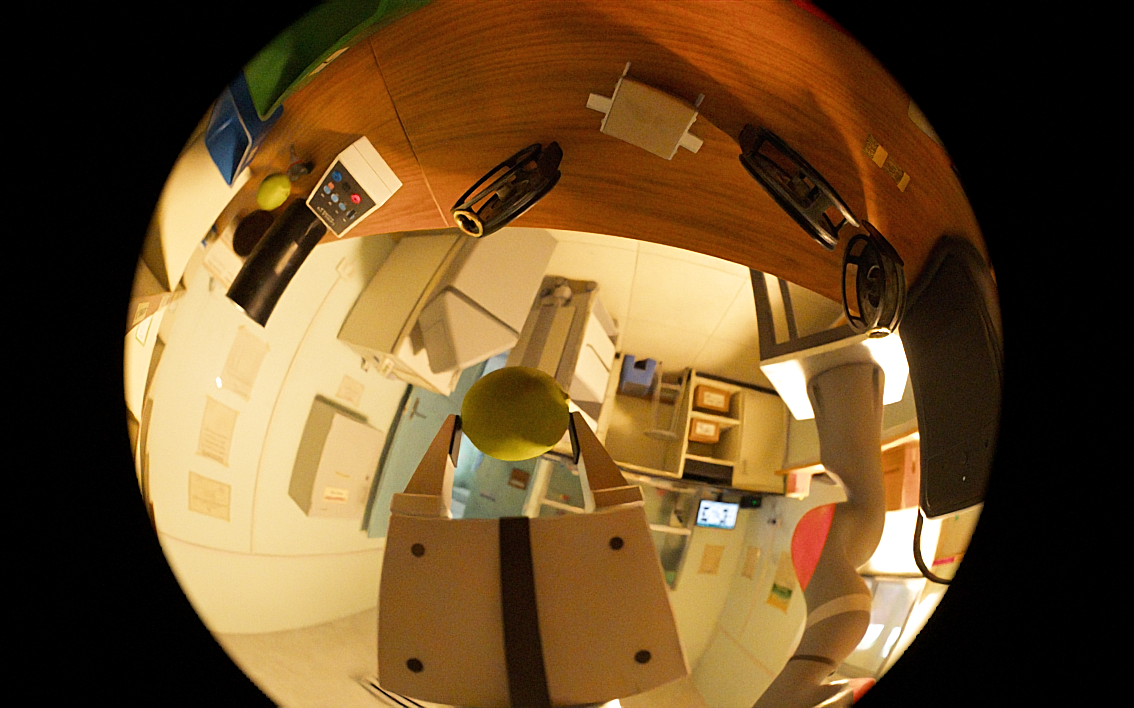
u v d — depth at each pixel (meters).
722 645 1.284
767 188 0.097
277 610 0.488
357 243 1.204
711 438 1.950
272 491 0.790
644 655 0.057
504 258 1.106
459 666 0.050
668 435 1.974
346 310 1.270
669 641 0.062
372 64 0.083
